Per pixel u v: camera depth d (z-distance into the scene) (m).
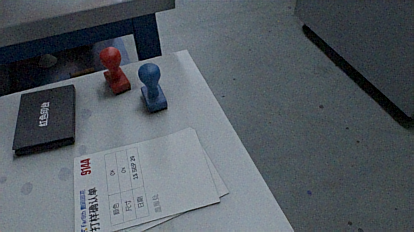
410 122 1.471
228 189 0.367
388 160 1.339
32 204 0.363
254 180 0.374
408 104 1.376
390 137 1.418
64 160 0.402
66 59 1.579
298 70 1.742
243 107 1.572
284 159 1.361
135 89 0.486
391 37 1.362
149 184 0.372
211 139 0.416
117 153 0.404
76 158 0.401
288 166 1.337
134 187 0.370
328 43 1.754
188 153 0.400
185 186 0.369
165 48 1.918
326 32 1.744
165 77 0.502
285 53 1.845
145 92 0.457
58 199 0.366
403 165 1.320
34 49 0.522
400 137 1.416
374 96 1.590
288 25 2.036
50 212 0.356
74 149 0.413
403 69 1.351
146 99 0.447
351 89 1.629
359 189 1.255
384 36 1.394
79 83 0.499
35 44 0.517
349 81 1.669
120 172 0.385
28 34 0.483
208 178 0.375
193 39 1.970
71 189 0.374
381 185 1.263
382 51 1.427
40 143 0.404
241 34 1.988
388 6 1.333
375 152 1.368
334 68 1.742
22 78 1.494
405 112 1.403
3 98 0.482
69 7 0.496
